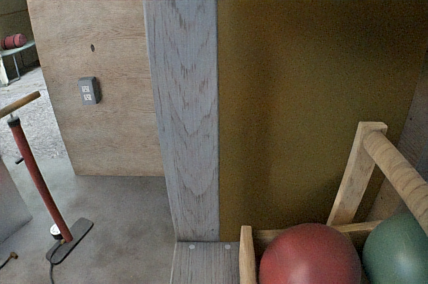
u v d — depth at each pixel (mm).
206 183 307
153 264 909
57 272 852
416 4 320
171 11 209
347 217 292
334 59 382
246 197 538
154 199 1211
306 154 479
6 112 648
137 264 908
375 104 419
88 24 958
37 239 980
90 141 1258
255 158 486
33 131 1857
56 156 1544
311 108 429
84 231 1021
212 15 210
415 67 376
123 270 883
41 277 824
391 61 375
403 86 397
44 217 1095
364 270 248
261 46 378
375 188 524
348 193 271
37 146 1657
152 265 905
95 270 875
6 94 2767
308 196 535
